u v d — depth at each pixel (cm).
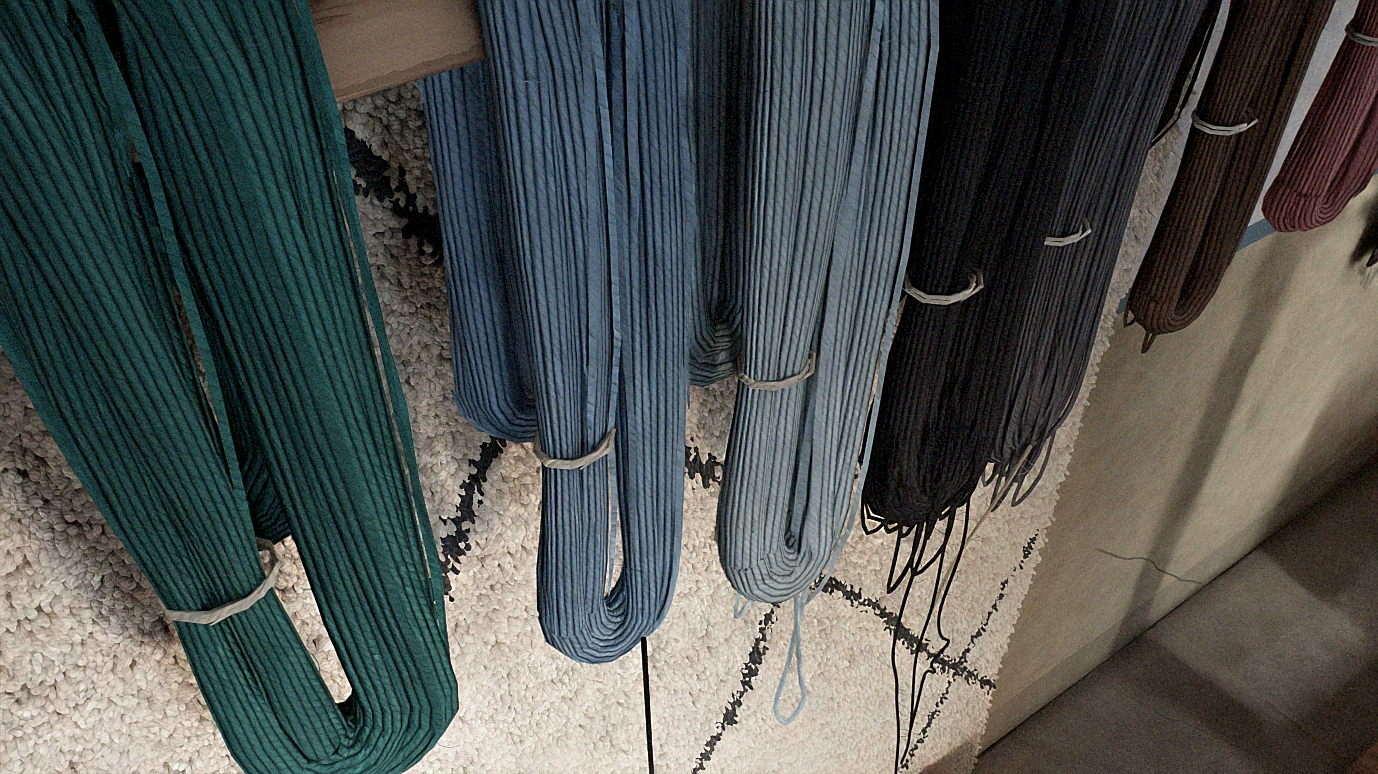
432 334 65.0
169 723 68.9
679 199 41.8
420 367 65.8
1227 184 73.2
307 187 32.3
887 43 43.7
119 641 63.4
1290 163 80.7
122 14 27.9
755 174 44.9
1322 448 209.7
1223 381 158.8
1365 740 187.0
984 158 53.3
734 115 53.0
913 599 125.1
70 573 59.5
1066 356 72.1
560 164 37.9
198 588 38.1
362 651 45.1
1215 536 199.2
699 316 57.2
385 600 42.9
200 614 38.1
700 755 115.7
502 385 52.3
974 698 156.1
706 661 105.5
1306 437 199.2
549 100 36.2
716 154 52.2
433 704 47.8
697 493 89.5
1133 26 55.0
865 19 43.1
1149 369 140.9
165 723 68.6
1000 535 129.5
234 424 46.3
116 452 33.4
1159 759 185.1
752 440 55.1
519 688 89.1
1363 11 73.3
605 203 40.3
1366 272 162.7
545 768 97.1
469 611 79.9
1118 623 192.9
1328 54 123.0
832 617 116.4
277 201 31.5
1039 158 55.8
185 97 28.6
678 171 41.0
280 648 41.1
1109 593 180.8
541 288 40.9
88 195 28.4
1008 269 60.3
